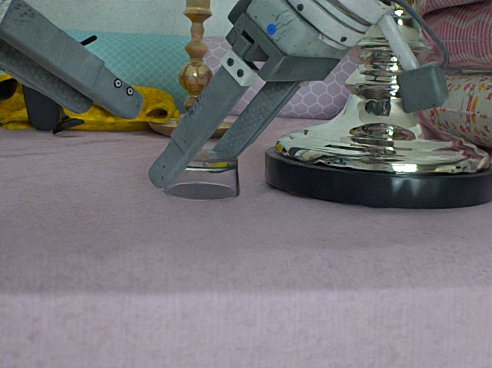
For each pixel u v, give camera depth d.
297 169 0.431
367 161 0.410
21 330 0.264
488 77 0.721
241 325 0.280
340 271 0.302
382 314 0.292
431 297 0.296
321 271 0.300
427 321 0.296
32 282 0.273
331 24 0.353
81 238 0.322
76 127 0.774
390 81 0.448
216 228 0.352
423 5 0.453
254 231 0.349
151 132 0.805
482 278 0.307
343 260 0.311
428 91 0.350
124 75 1.025
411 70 0.353
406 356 0.297
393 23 0.361
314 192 0.423
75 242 0.314
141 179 0.492
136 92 0.351
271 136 0.836
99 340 0.270
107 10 1.176
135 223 0.358
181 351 0.277
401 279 0.301
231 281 0.287
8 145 0.627
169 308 0.275
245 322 0.281
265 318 0.282
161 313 0.275
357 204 0.410
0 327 0.263
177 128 0.399
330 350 0.289
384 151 0.416
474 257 0.321
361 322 0.290
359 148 0.420
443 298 0.297
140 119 0.776
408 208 0.405
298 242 0.331
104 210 0.384
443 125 0.805
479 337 0.302
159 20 1.195
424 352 0.298
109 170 0.525
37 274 0.278
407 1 0.442
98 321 0.270
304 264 0.304
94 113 0.853
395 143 0.423
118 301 0.271
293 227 0.362
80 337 0.268
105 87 0.334
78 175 0.494
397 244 0.334
